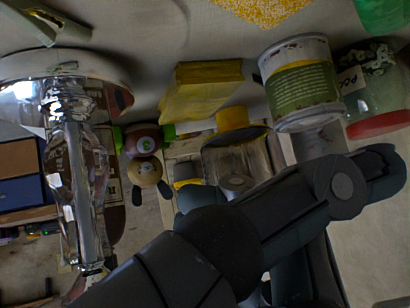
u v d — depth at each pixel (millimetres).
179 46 277
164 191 473
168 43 269
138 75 313
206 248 77
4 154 1492
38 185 1474
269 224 88
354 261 623
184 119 400
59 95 267
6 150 1495
